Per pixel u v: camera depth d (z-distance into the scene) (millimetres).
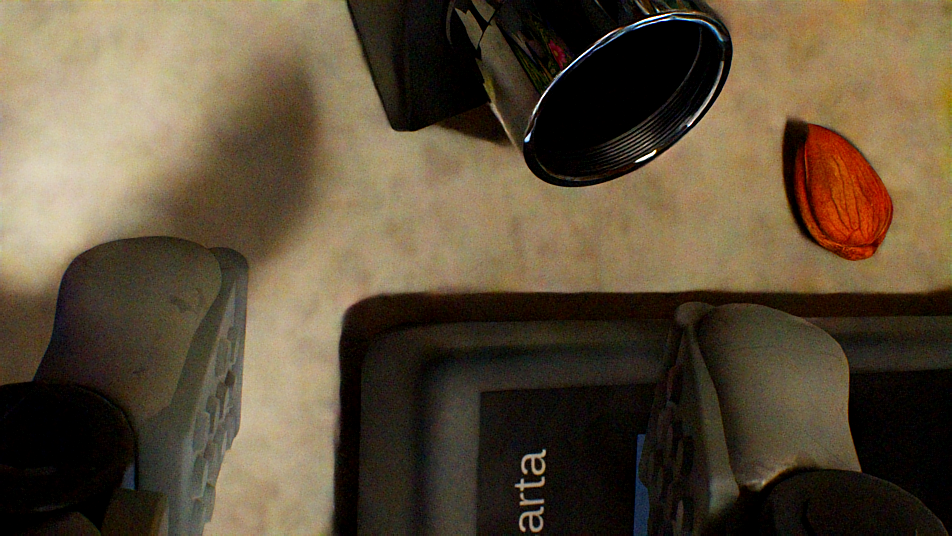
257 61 256
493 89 230
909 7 290
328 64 260
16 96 246
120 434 114
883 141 291
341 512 268
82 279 128
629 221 278
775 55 283
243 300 135
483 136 269
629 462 242
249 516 263
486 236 271
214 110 255
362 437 257
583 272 277
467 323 260
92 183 251
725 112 282
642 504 243
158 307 125
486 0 230
